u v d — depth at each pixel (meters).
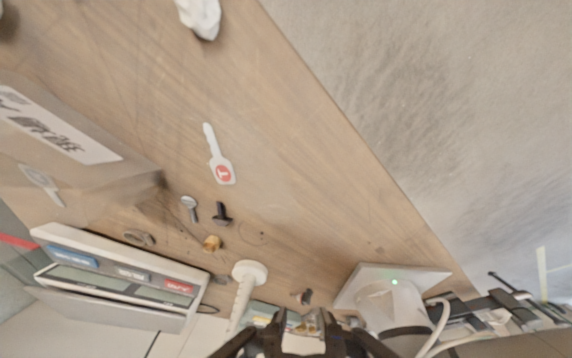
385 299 0.247
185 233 0.203
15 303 0.254
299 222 0.187
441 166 0.836
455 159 0.810
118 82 0.102
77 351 0.280
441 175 0.872
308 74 0.098
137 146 0.129
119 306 0.220
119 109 0.112
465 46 0.542
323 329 0.124
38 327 0.271
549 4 0.481
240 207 0.172
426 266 0.252
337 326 0.107
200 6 0.074
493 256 1.401
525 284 1.770
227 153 0.132
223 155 0.133
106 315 0.247
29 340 0.258
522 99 0.639
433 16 0.499
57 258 0.193
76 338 0.288
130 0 0.080
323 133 0.121
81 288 0.205
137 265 0.205
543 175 0.866
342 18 0.503
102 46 0.091
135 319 0.261
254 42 0.089
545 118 0.684
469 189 0.931
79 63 0.096
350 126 0.118
